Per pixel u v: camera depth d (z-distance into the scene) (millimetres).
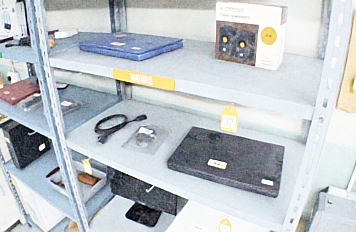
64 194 1410
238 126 1072
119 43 840
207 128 1061
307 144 506
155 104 1282
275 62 660
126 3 1131
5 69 2010
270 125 1018
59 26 1424
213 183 772
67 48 981
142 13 1111
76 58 809
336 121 871
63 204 1355
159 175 808
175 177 799
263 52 667
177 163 815
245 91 539
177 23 1047
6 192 1758
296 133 973
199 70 665
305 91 543
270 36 640
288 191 728
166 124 1093
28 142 1626
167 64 716
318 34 793
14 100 1294
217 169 786
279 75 636
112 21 1170
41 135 1725
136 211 1316
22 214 1942
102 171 1618
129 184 1241
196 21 1003
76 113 1194
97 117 1155
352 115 831
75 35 1223
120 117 1153
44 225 1741
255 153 855
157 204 1215
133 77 671
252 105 541
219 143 912
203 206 1167
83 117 1157
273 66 667
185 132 1035
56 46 1009
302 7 786
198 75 630
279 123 995
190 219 1101
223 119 564
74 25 1356
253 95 531
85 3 1253
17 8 1230
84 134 1026
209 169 787
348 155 890
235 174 763
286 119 973
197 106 1162
